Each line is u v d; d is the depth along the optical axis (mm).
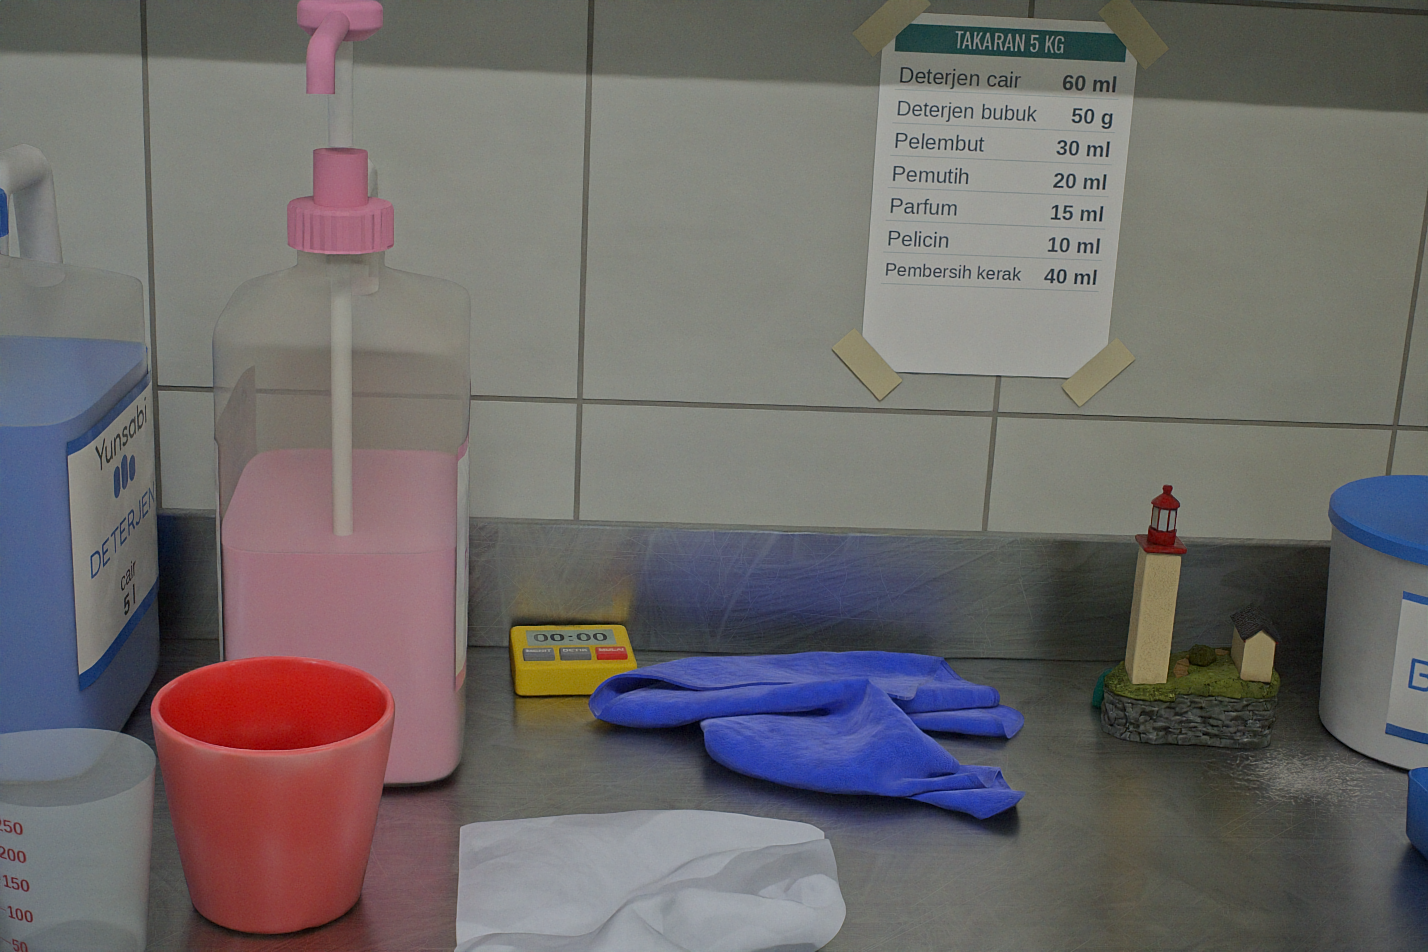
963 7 1130
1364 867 984
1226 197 1171
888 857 973
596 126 1139
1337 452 1221
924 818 1015
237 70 1119
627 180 1149
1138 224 1173
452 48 1122
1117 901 941
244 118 1127
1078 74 1143
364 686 915
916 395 1196
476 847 949
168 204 1139
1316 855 994
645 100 1136
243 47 1115
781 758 1040
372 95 1127
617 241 1159
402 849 957
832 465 1206
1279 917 932
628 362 1181
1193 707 1110
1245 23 1141
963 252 1170
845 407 1196
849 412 1197
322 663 928
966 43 1135
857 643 1218
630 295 1169
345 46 933
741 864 909
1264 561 1216
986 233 1168
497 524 1183
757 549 1196
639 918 798
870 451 1205
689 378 1186
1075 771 1077
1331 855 995
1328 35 1146
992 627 1219
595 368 1181
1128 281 1182
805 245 1166
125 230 1142
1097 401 1203
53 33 1107
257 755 830
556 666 1135
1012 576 1210
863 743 1038
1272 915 934
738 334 1179
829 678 1156
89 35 1108
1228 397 1207
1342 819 1035
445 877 933
